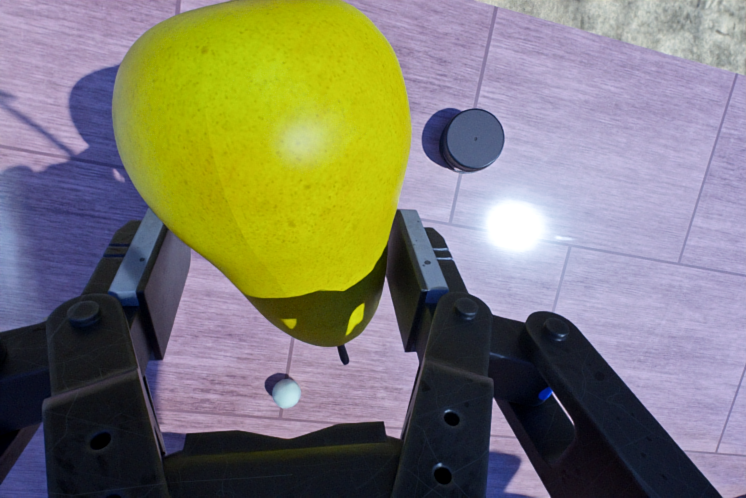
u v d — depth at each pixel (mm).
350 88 77
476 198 307
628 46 302
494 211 311
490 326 89
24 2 244
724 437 386
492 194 308
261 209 78
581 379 81
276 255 88
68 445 55
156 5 254
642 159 321
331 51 75
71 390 63
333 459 64
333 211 84
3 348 75
